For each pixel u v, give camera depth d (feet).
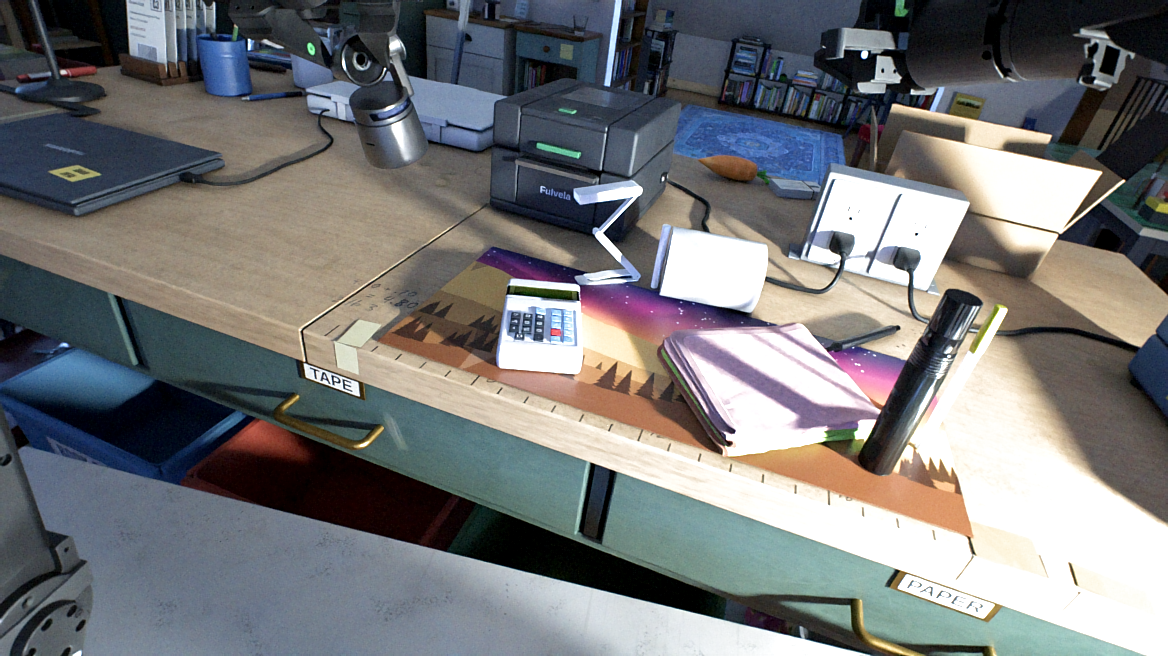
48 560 1.000
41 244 2.062
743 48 19.380
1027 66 1.092
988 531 1.458
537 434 1.684
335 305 1.951
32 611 0.956
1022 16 1.059
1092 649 1.530
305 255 2.199
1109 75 1.033
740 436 1.561
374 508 3.991
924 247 2.489
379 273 2.154
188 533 1.546
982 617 1.592
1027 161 2.584
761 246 2.122
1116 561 1.428
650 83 18.758
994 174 2.665
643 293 2.256
